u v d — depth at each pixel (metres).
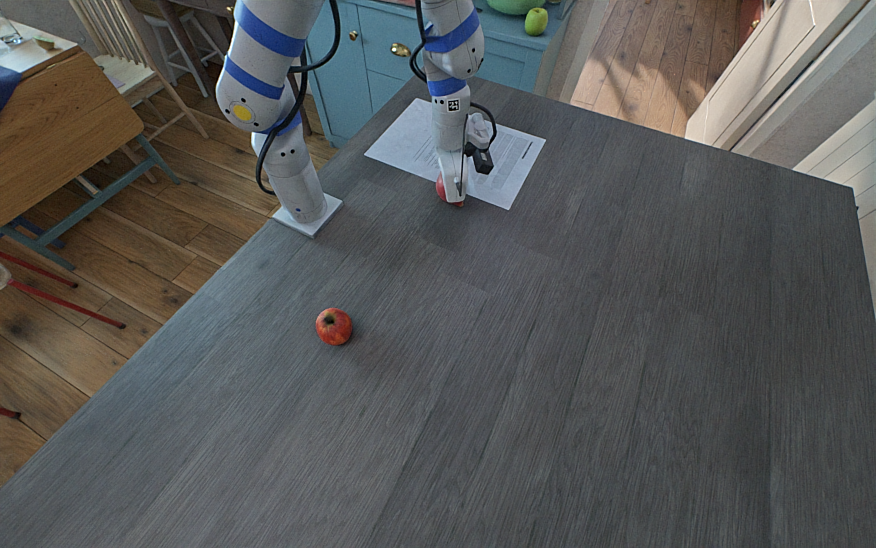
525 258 0.755
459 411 0.588
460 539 0.498
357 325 0.668
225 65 0.478
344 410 0.587
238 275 0.723
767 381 0.621
